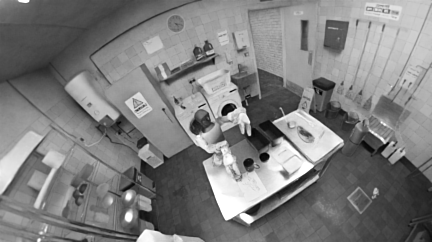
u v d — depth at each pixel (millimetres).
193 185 2164
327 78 2237
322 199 1624
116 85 1280
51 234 497
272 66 3597
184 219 1839
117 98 1397
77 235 743
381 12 767
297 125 1219
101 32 912
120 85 1314
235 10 1568
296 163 975
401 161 1546
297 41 2068
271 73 3865
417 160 1264
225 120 1117
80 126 1249
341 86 1977
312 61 2080
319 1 1295
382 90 1394
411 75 878
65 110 1005
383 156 1713
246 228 1624
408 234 1010
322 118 2470
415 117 1099
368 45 1197
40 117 631
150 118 1902
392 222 1174
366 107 1743
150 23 1204
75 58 892
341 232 1329
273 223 1596
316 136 1101
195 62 1888
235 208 919
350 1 962
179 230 1748
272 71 3754
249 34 1980
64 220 501
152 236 833
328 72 2130
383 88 1363
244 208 907
